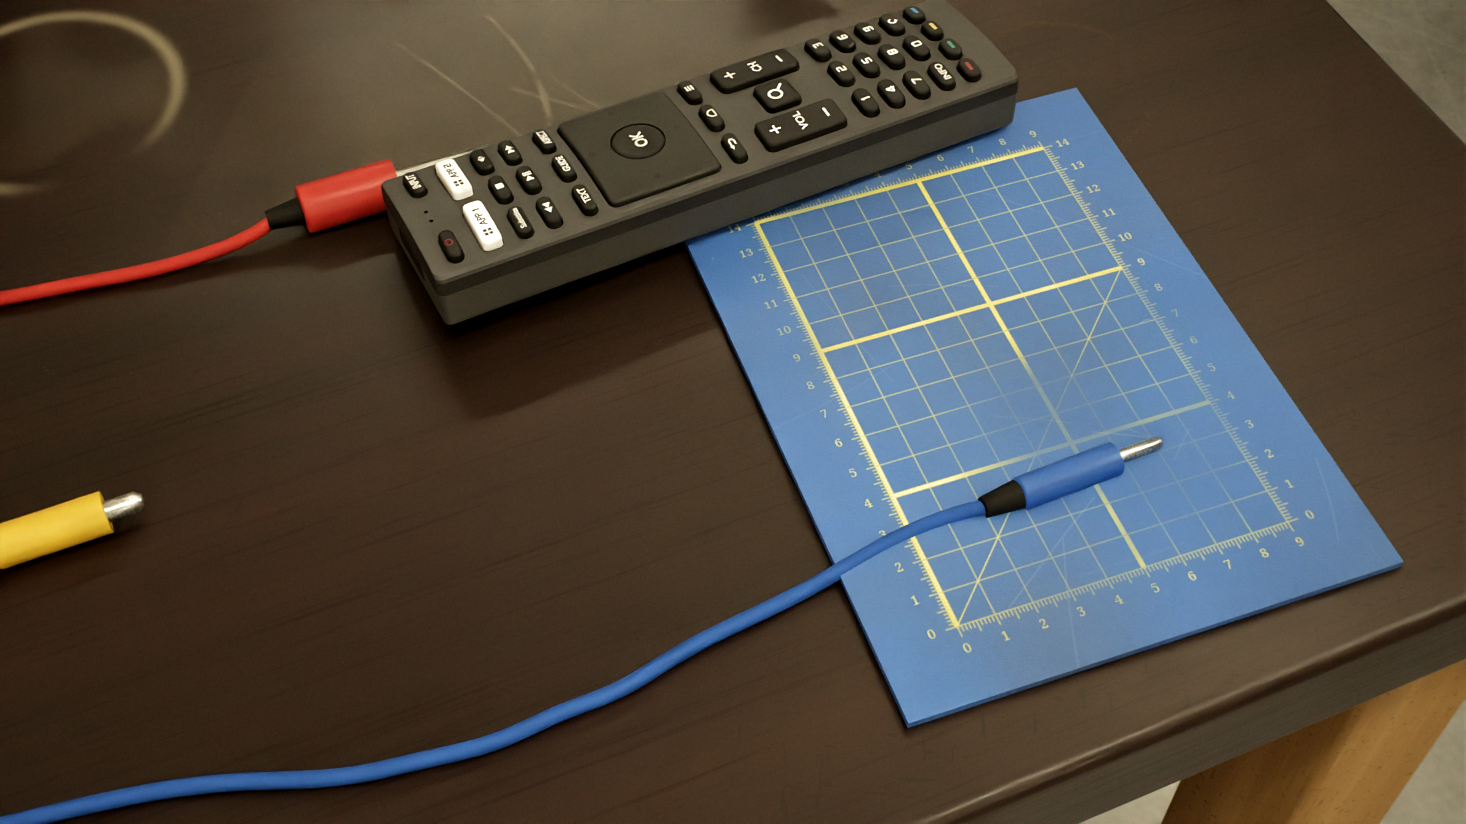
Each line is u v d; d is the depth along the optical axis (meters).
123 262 0.505
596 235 0.482
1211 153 0.530
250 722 0.417
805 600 0.437
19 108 0.544
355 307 0.495
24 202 0.520
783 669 0.425
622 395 0.476
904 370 0.477
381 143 0.534
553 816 0.403
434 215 0.482
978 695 0.418
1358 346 0.485
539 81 0.550
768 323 0.487
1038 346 0.482
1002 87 0.516
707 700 0.420
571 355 0.484
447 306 0.474
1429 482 0.458
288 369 0.482
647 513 0.453
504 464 0.462
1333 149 0.531
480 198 0.486
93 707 0.420
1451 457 0.462
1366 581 0.440
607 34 0.563
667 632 0.432
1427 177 0.524
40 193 0.522
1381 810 0.643
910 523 0.446
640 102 0.511
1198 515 0.448
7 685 0.424
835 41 0.527
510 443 0.466
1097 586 0.436
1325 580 0.436
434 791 0.407
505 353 0.485
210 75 0.552
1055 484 0.448
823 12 0.569
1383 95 0.545
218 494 0.457
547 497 0.456
